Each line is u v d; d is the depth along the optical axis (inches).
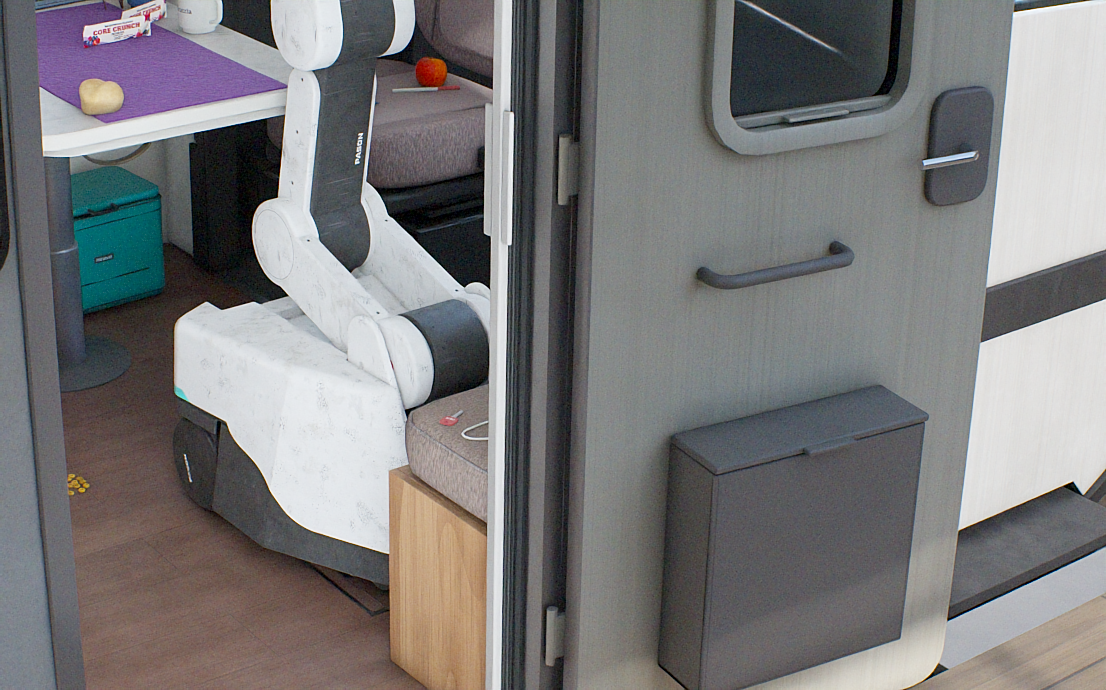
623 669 117.83
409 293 146.14
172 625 136.69
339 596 140.77
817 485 113.79
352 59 139.29
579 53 105.04
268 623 137.30
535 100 105.95
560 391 111.47
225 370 142.95
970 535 149.97
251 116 147.64
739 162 109.16
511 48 104.91
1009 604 140.94
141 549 145.93
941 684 131.66
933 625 129.61
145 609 138.45
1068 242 145.68
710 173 108.48
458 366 138.02
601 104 103.68
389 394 135.97
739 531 112.12
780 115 109.66
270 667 132.35
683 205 108.35
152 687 129.73
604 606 115.43
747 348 113.90
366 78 141.84
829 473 113.92
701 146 107.59
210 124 145.78
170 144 196.09
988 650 135.45
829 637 118.59
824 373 117.36
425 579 127.64
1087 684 131.56
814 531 114.93
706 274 109.67
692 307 111.01
